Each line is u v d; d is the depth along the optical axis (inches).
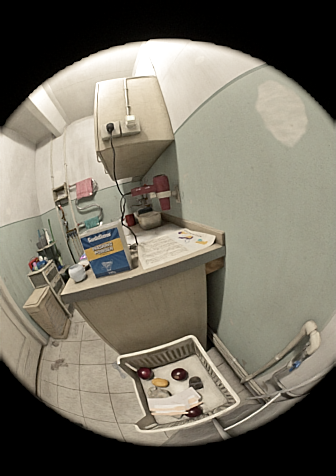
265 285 11.64
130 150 21.67
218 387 12.54
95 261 14.30
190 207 24.60
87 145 53.86
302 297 6.76
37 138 31.63
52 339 31.01
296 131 3.34
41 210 54.59
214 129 11.04
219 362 24.78
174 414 7.08
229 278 18.53
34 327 25.61
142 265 16.58
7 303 16.14
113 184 68.02
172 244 21.33
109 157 21.87
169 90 12.88
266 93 2.77
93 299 14.20
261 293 12.36
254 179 9.73
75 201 60.04
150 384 15.45
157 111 17.02
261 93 3.16
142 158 29.28
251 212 11.62
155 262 16.74
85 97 24.87
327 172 2.73
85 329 41.01
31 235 44.14
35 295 30.62
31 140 27.76
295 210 6.74
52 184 51.37
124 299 15.60
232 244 16.14
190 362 20.09
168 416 7.29
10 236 26.27
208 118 10.71
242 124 7.48
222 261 18.94
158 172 36.29
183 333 21.76
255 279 13.15
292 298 7.95
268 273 11.05
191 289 18.54
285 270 8.83
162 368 19.44
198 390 12.98
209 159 14.59
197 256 16.50
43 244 49.25
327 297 3.97
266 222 10.12
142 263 17.09
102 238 13.78
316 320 4.57
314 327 3.98
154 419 6.36
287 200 7.21
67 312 45.75
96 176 62.98
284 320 8.68
